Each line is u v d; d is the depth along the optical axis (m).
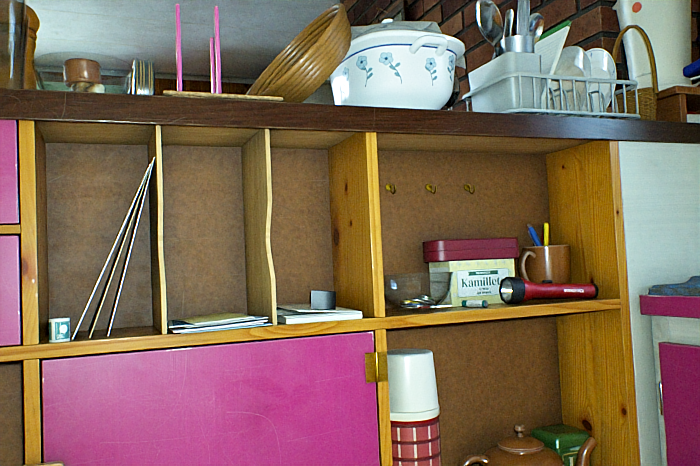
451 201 1.111
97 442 0.738
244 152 0.961
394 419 0.897
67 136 0.855
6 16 0.815
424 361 0.907
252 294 0.934
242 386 0.802
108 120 0.760
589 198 1.085
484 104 1.079
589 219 1.087
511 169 1.161
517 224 1.157
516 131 0.968
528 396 1.141
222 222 0.967
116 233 0.912
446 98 0.980
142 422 0.757
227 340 0.798
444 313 0.910
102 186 0.909
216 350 0.794
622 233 1.036
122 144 0.923
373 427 0.861
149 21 3.276
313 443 0.830
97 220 0.904
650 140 1.063
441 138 0.989
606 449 1.063
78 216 0.895
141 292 0.919
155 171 0.811
